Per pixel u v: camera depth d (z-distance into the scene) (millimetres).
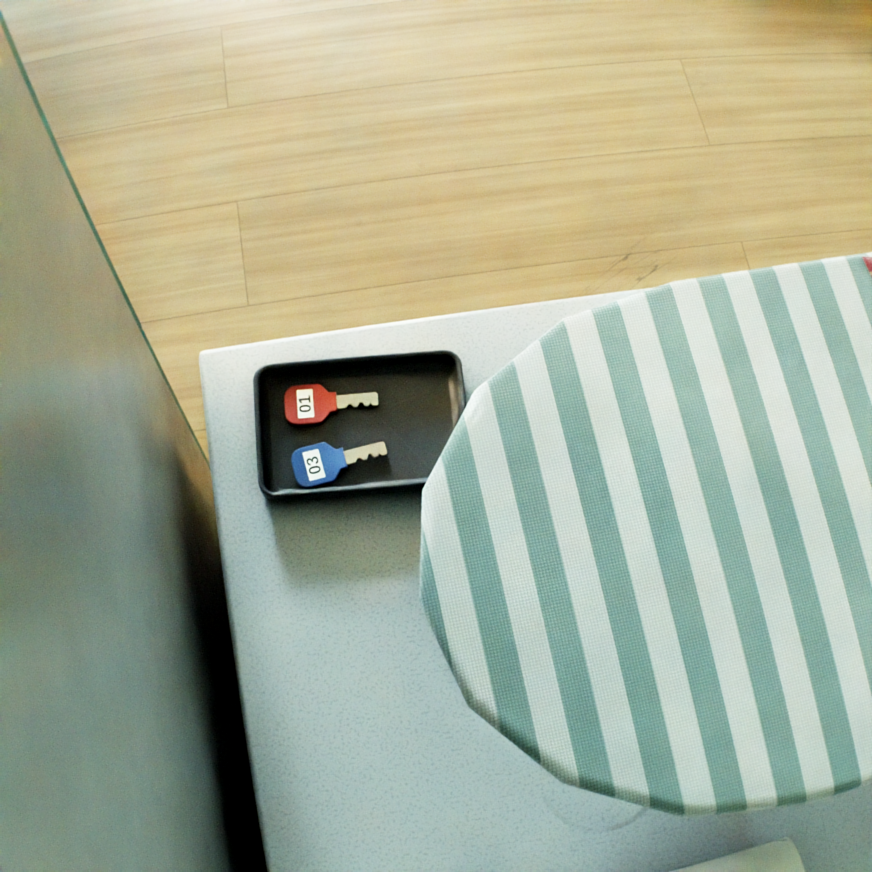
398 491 640
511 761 600
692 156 1755
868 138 1788
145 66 1780
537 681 512
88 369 443
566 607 523
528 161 1739
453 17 1829
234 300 1646
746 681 514
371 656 616
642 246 1698
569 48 1816
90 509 411
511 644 517
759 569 532
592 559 531
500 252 1685
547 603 524
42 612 322
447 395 663
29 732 285
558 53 1811
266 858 579
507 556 530
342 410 658
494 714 507
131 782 395
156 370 627
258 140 1736
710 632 521
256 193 1705
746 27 1852
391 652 617
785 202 1736
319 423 651
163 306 1639
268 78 1776
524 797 594
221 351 670
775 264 1698
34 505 333
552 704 509
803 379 565
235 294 1649
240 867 616
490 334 680
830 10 1880
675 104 1787
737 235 1712
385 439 653
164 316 1634
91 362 450
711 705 510
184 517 654
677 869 583
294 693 608
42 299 378
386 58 1795
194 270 1659
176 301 1642
